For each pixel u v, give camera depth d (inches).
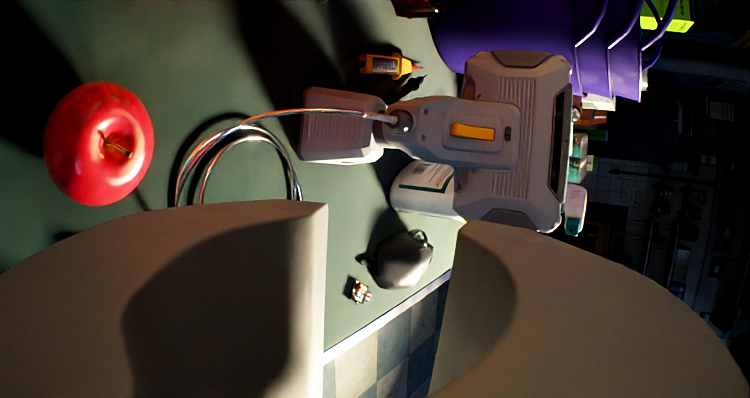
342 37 19.06
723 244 137.17
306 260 2.87
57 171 7.67
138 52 11.00
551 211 13.95
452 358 2.62
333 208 20.03
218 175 14.36
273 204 3.21
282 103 16.54
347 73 19.72
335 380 62.30
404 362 81.66
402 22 23.21
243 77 14.71
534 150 14.05
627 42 18.63
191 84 12.89
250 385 2.43
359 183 21.55
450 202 21.75
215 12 13.15
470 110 14.76
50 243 9.20
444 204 21.96
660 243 149.56
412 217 26.63
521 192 14.31
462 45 25.23
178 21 11.99
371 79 21.38
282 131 16.74
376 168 22.68
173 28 11.89
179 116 12.69
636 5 16.86
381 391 75.22
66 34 8.82
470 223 3.25
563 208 19.49
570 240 180.15
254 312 2.39
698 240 144.99
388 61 21.58
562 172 13.75
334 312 20.94
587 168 67.69
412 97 25.03
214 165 13.93
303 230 2.76
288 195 17.45
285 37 16.13
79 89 8.01
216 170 14.26
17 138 8.07
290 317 2.79
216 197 14.38
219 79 13.83
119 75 10.60
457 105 14.59
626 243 165.11
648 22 34.18
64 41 8.81
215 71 13.63
